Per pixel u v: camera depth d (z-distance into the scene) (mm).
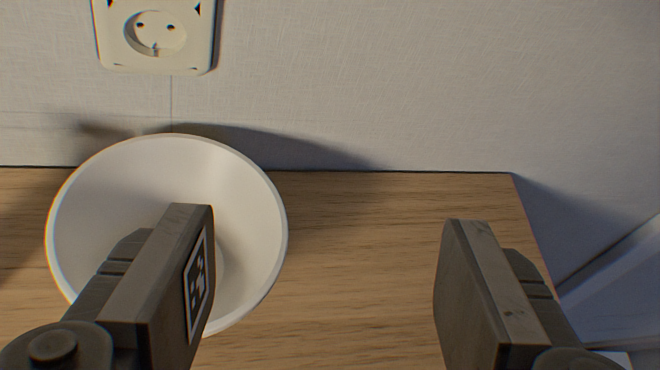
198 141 416
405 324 448
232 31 369
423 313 458
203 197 437
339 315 439
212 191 433
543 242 754
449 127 497
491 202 544
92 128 428
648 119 534
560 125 520
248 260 409
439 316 101
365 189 517
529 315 72
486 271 82
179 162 423
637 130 548
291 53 393
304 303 438
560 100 487
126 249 89
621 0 396
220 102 425
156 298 71
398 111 467
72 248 363
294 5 358
